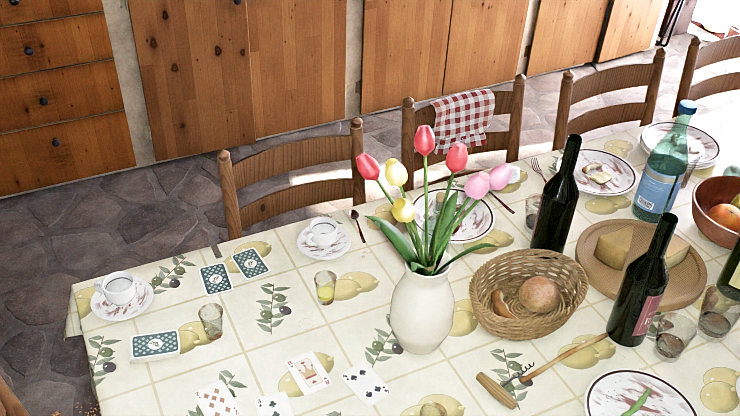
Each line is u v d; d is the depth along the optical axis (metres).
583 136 3.343
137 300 1.437
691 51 2.123
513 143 2.001
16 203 2.843
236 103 3.020
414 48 3.285
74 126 2.789
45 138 2.767
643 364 1.364
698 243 1.636
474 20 3.342
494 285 1.497
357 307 1.452
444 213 1.280
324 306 1.451
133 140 2.959
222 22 2.782
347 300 1.466
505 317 1.410
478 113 1.898
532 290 1.431
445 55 3.389
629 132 1.984
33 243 2.673
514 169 1.771
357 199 1.828
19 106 2.651
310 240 1.589
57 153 2.825
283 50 2.993
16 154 2.755
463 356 1.364
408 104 1.794
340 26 3.046
